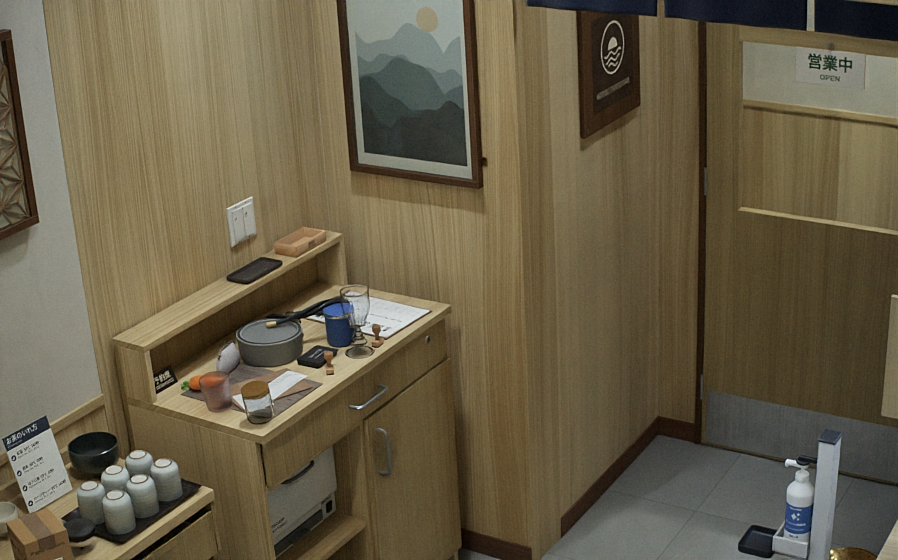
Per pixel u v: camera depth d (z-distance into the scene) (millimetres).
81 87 3413
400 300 4197
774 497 4768
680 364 5090
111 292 3627
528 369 4216
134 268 3689
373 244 4358
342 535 3933
